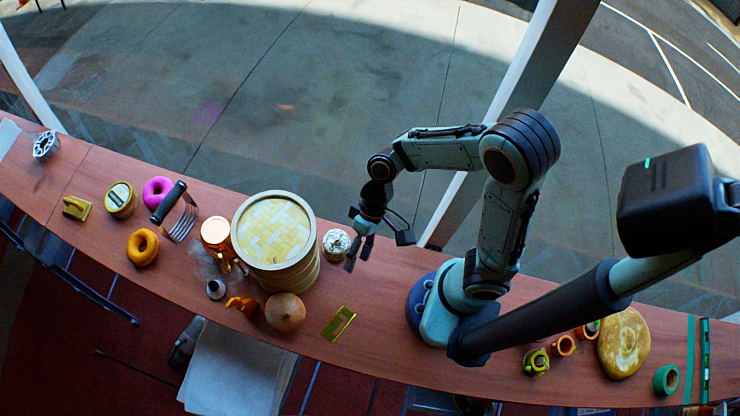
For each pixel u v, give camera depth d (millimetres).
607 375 738
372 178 551
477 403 864
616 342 745
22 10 3518
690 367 738
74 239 770
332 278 823
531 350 761
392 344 759
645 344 744
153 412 1386
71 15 3178
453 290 600
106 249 775
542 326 342
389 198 572
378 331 772
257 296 780
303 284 746
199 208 871
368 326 775
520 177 300
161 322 1648
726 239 142
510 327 408
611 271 252
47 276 1614
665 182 159
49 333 1438
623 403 694
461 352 573
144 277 759
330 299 797
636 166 192
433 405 961
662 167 169
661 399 691
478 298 551
